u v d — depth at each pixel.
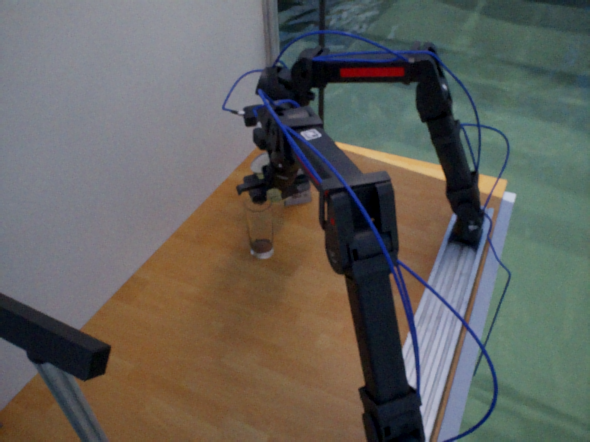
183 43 1.119
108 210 1.042
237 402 0.924
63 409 0.551
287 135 0.658
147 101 1.062
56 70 0.838
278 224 1.298
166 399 0.932
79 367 0.432
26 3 0.758
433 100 0.962
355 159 1.515
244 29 1.333
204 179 1.350
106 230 1.052
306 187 1.003
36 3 0.773
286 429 0.883
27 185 0.846
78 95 0.893
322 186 0.637
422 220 1.296
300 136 0.725
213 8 1.185
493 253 1.204
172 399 0.932
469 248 1.171
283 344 1.018
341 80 1.002
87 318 1.072
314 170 0.645
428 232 1.261
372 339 0.692
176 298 1.117
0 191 0.803
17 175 0.823
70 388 0.536
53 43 0.819
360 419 0.894
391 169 1.471
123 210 1.085
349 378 0.956
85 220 0.990
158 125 1.116
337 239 0.649
